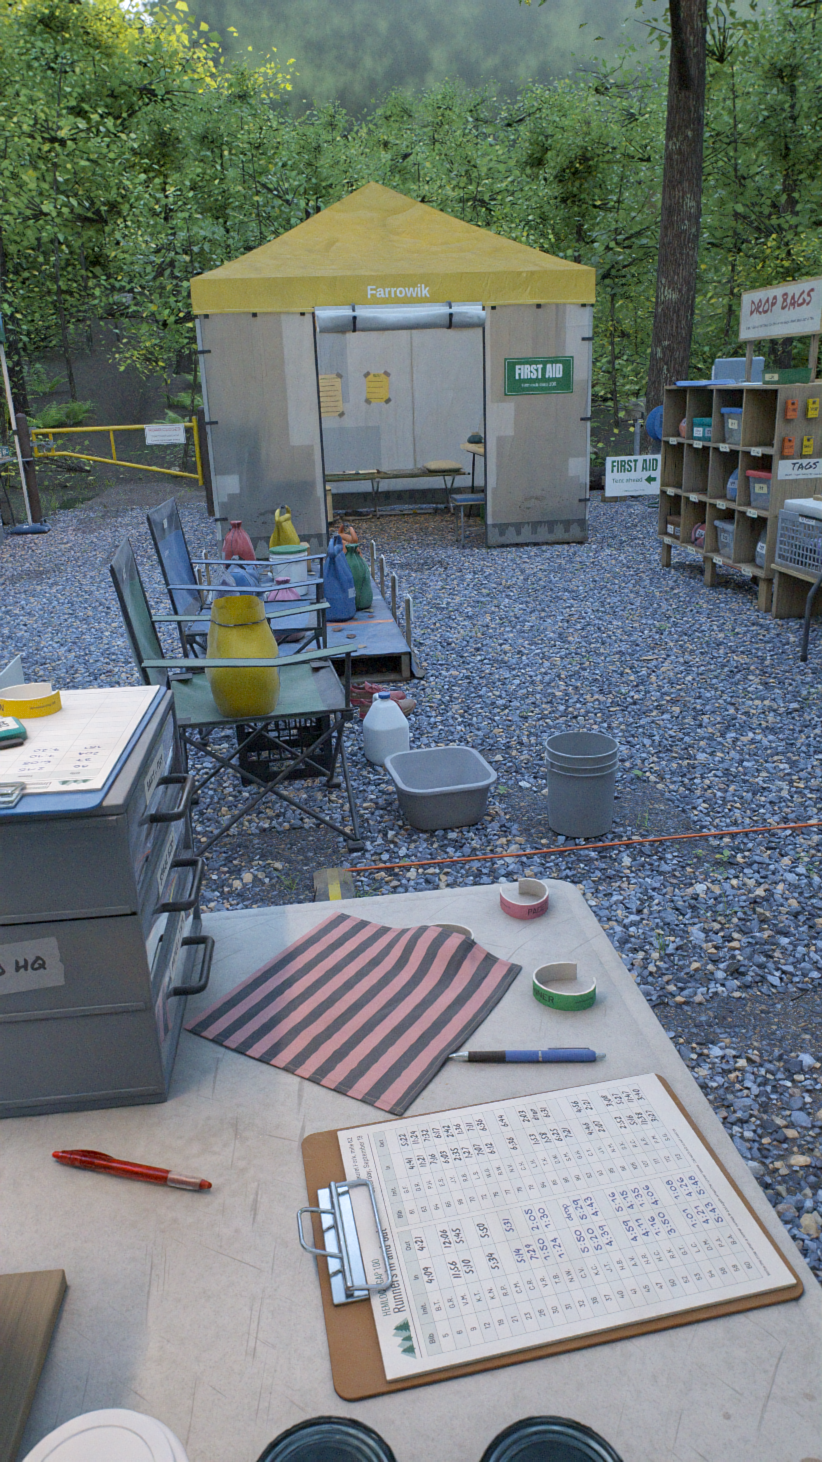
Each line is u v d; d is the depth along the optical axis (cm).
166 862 93.1
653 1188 72.9
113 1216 73.1
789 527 520.0
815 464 533.8
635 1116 80.0
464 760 329.2
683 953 235.4
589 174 1672.4
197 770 362.1
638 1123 79.3
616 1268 66.5
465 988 98.5
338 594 507.4
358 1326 63.4
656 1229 69.4
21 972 79.0
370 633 486.9
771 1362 60.5
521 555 772.7
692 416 637.9
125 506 1219.1
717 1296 64.2
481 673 467.6
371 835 303.3
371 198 825.8
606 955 103.6
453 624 561.5
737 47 1353.6
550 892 116.7
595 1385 59.5
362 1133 79.3
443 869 281.6
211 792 340.6
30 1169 77.9
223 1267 68.5
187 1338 63.5
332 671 315.9
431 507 1087.4
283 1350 62.4
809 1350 61.1
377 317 716.4
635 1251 67.7
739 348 1453.4
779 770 341.3
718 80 1365.7
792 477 534.4
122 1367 61.7
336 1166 76.5
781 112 1487.7
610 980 99.3
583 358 766.8
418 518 1010.5
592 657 487.4
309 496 772.0
